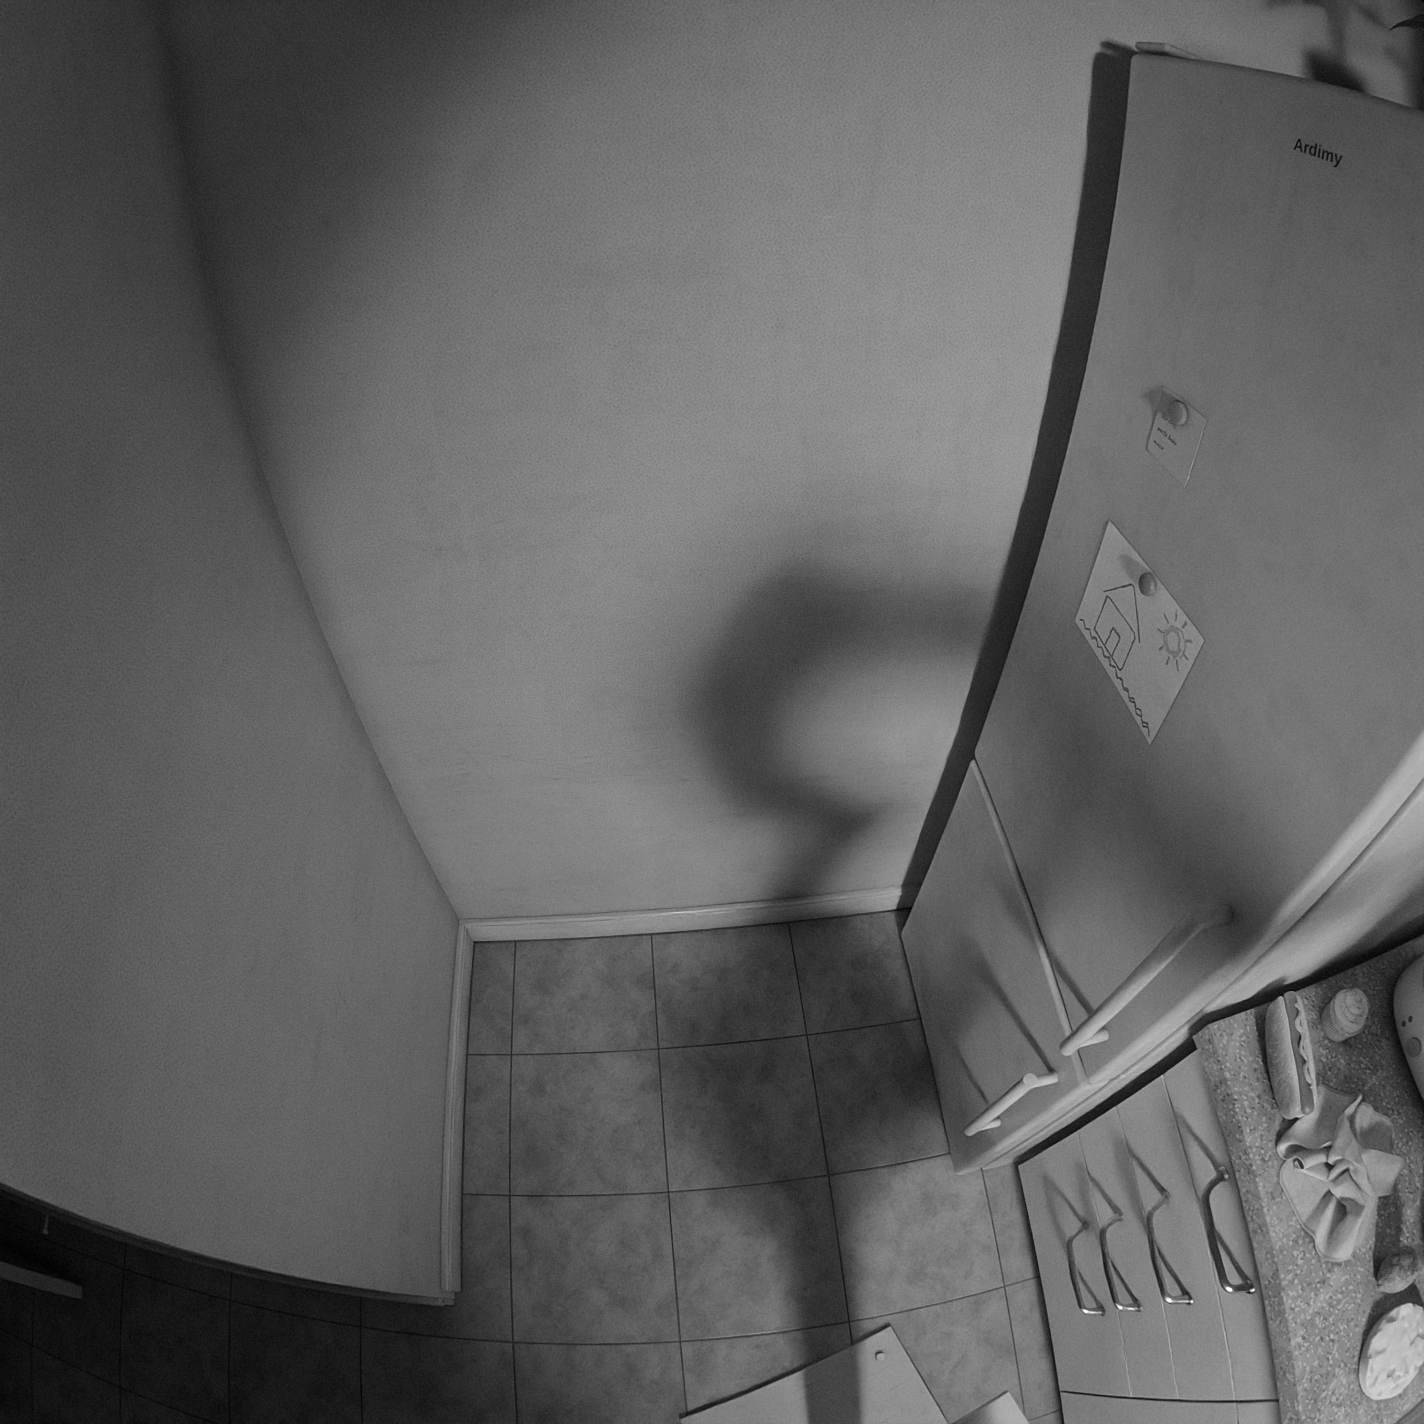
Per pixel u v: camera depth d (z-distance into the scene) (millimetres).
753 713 1282
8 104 260
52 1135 380
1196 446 576
